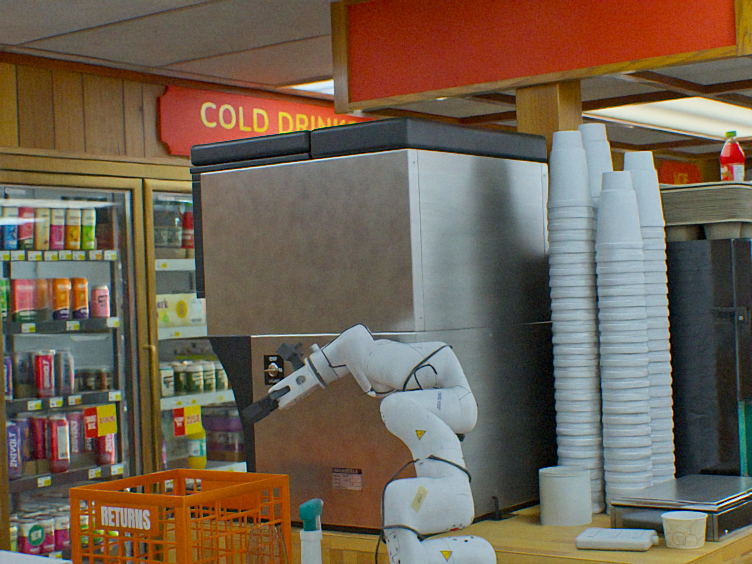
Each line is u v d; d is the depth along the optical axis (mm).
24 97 4359
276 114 5345
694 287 3147
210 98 5042
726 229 3196
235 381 3132
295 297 3018
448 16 3529
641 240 3029
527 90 3412
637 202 3097
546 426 3252
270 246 3060
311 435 2997
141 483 2982
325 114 5598
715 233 3206
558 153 3087
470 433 2978
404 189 2833
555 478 2923
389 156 2855
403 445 2846
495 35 3444
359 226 2906
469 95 3512
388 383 2455
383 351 2477
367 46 3690
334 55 3739
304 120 5485
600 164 3171
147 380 4720
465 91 3485
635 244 3003
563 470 2971
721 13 3081
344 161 2928
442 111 4003
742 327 3079
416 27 3591
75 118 4529
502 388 3095
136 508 2707
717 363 3117
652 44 3185
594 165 3170
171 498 2648
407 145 2830
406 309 2835
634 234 3007
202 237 3190
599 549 2633
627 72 3237
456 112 4038
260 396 3086
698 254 3140
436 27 3552
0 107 4281
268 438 3074
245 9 3822
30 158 4355
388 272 2862
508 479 3101
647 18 3191
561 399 3080
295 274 3017
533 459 3196
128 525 2721
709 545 2642
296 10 3862
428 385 2468
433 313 2878
